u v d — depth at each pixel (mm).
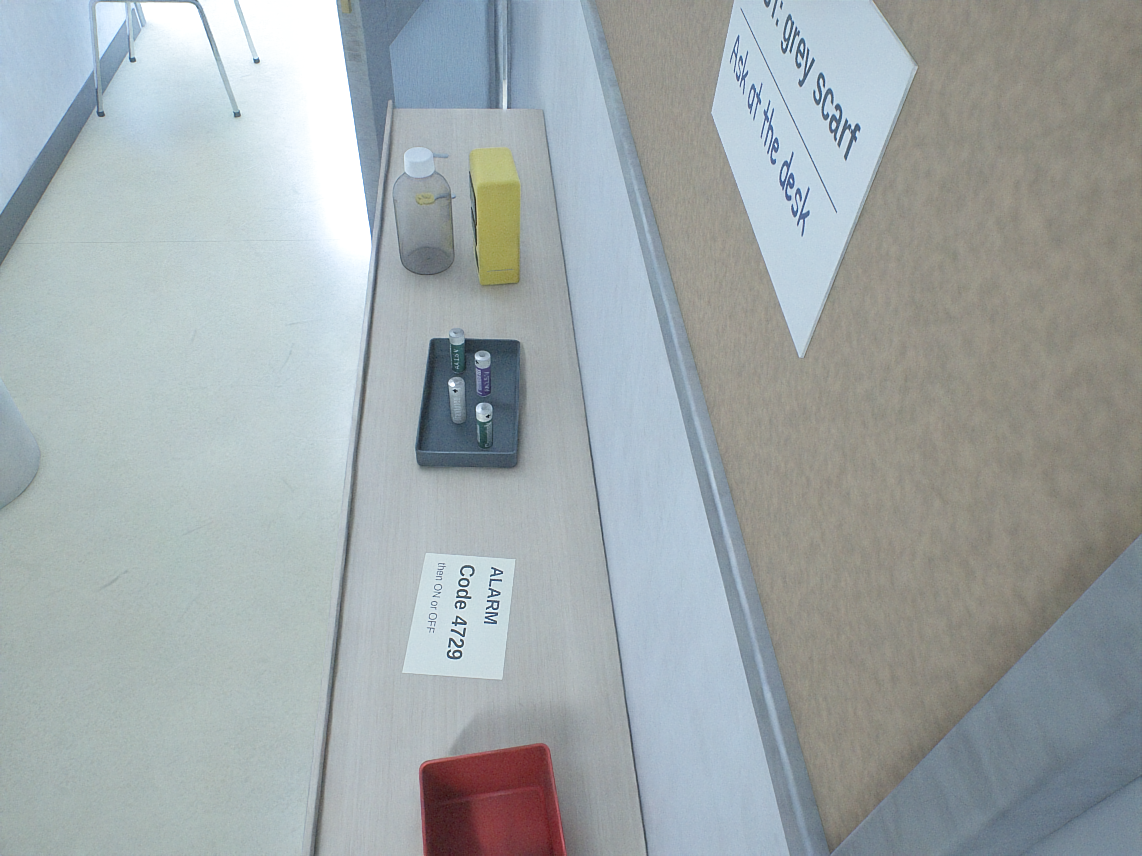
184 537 1836
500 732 589
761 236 247
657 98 389
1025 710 123
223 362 2208
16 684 1596
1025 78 128
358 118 1439
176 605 1724
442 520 710
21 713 1559
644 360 504
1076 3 117
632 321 541
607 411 665
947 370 152
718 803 366
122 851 1410
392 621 644
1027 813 132
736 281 277
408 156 847
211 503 1901
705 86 307
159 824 1441
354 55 1357
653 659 505
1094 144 114
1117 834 130
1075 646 112
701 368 325
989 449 140
